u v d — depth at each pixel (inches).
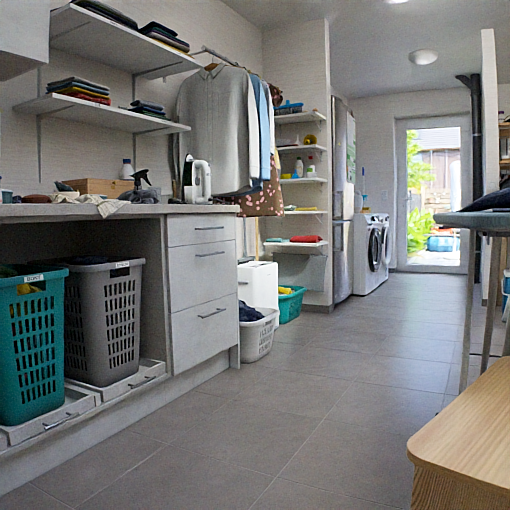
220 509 46.40
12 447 46.72
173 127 88.80
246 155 95.54
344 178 150.51
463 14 125.70
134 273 68.12
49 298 54.18
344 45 157.22
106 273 62.80
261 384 83.78
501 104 198.47
